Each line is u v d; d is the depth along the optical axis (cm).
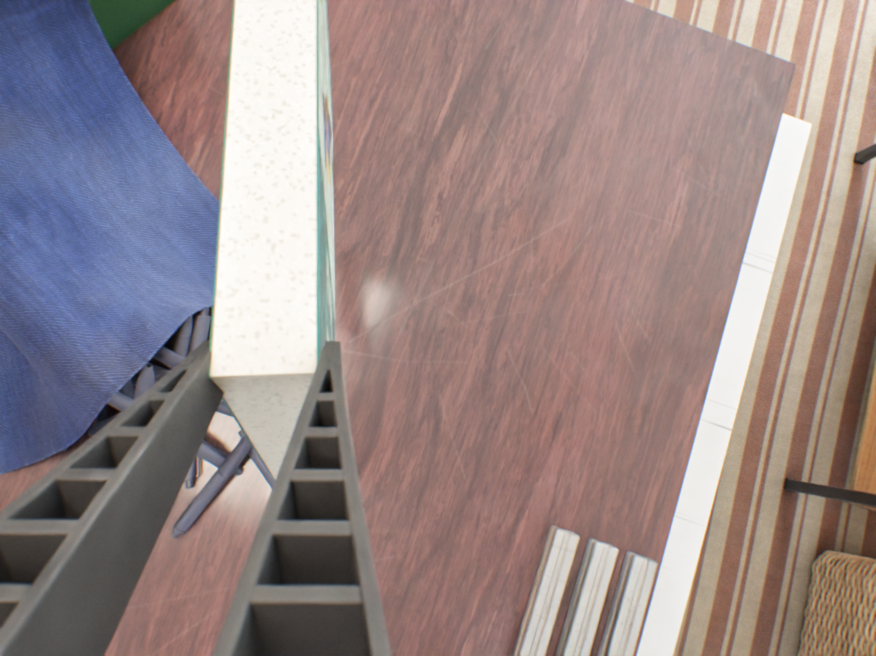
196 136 56.7
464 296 56.9
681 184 60.0
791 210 137.7
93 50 49.8
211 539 52.4
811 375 133.2
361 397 54.9
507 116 59.4
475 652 53.0
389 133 58.2
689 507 56.4
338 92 58.3
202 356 16.3
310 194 18.8
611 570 52.8
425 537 53.9
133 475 12.4
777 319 134.2
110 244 52.5
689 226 59.5
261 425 20.8
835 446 131.6
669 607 55.1
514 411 55.9
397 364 55.6
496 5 60.8
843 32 144.5
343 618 9.7
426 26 59.9
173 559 52.0
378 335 55.8
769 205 60.8
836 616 124.0
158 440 13.5
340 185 57.2
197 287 52.7
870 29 145.2
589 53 61.0
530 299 57.3
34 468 52.0
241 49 20.6
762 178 60.8
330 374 15.8
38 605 9.5
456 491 54.6
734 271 59.3
